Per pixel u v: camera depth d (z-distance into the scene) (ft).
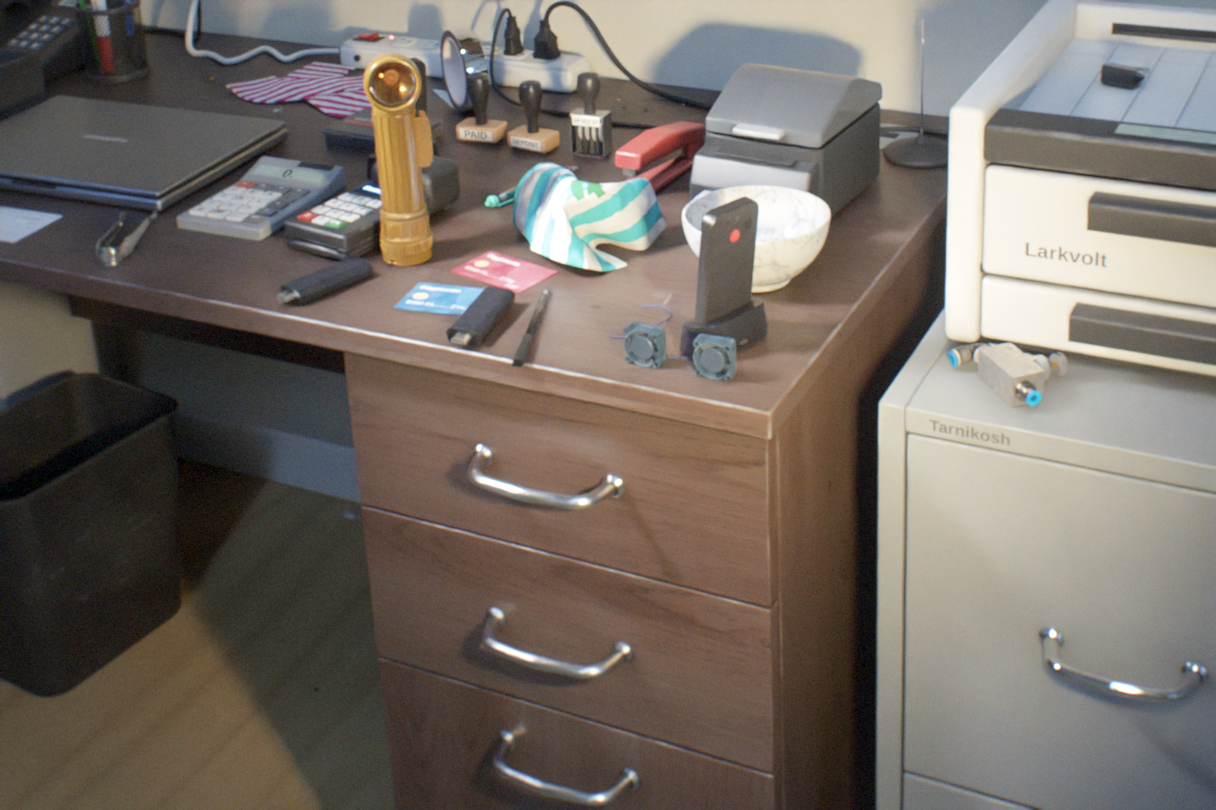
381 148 5.022
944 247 5.692
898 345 5.309
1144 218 4.158
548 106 6.502
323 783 6.412
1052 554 4.265
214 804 6.329
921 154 5.753
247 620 7.405
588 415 4.539
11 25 7.361
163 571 7.312
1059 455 4.166
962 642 4.473
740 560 4.466
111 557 7.017
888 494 4.427
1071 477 4.171
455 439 4.784
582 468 4.608
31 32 7.252
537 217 5.203
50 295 7.829
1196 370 4.318
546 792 4.863
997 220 4.428
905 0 6.182
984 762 4.567
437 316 4.788
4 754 6.641
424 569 5.008
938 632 4.497
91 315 7.896
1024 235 4.408
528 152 6.027
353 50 7.039
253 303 4.920
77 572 6.866
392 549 5.042
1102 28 5.272
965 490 4.319
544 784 4.875
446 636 5.058
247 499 8.345
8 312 7.606
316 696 6.898
